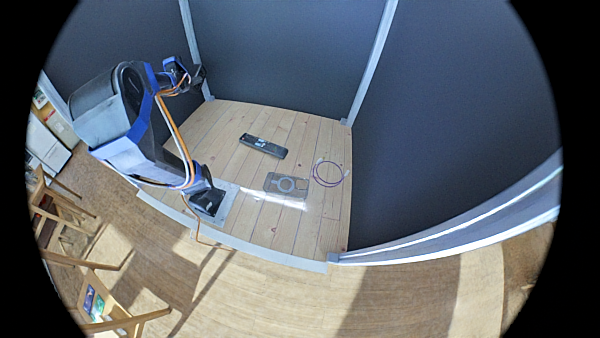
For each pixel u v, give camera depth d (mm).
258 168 540
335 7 355
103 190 1003
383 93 378
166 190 450
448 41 122
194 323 593
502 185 61
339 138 665
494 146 73
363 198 391
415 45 212
